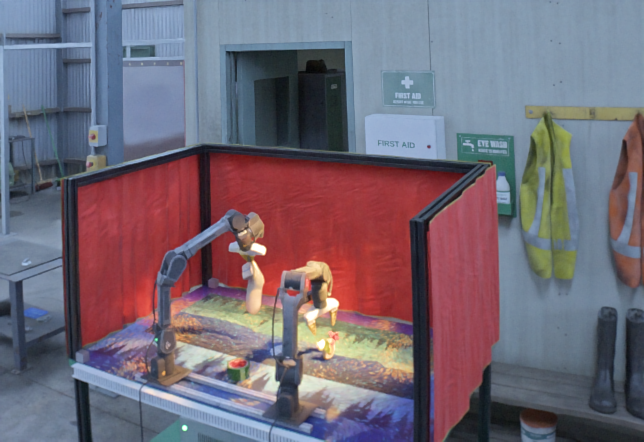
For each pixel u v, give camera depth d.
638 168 2.734
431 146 3.162
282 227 3.073
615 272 2.840
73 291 2.460
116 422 3.346
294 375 2.007
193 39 4.202
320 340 2.591
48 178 10.094
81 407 2.440
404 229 2.757
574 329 2.923
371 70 3.513
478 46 3.208
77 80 10.179
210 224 3.253
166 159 2.988
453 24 3.277
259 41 3.919
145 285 2.878
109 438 3.187
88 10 9.938
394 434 1.906
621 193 2.789
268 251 3.092
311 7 3.726
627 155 2.812
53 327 4.192
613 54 2.883
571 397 2.682
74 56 10.238
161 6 9.281
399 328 2.679
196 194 3.252
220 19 4.086
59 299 5.143
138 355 2.496
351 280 2.879
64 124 10.205
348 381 2.254
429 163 2.650
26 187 9.506
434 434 1.727
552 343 2.973
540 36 3.054
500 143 3.132
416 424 1.749
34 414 3.400
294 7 3.789
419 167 2.672
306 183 2.996
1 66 7.084
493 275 2.484
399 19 3.433
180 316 2.865
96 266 2.638
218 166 3.275
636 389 2.569
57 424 3.306
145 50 9.379
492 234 2.487
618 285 2.830
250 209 3.162
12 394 3.613
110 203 2.735
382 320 2.765
